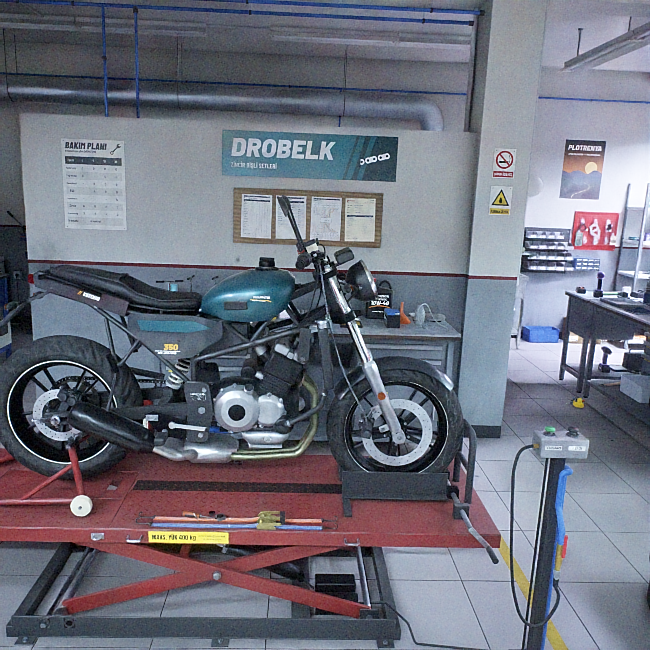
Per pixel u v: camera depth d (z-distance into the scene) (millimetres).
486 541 2383
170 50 7111
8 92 6577
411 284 4441
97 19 5874
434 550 3142
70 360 2468
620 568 3050
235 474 2791
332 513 2486
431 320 4302
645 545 3262
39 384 2541
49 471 2560
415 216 4338
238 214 4285
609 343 7882
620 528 3423
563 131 7453
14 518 2360
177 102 6668
